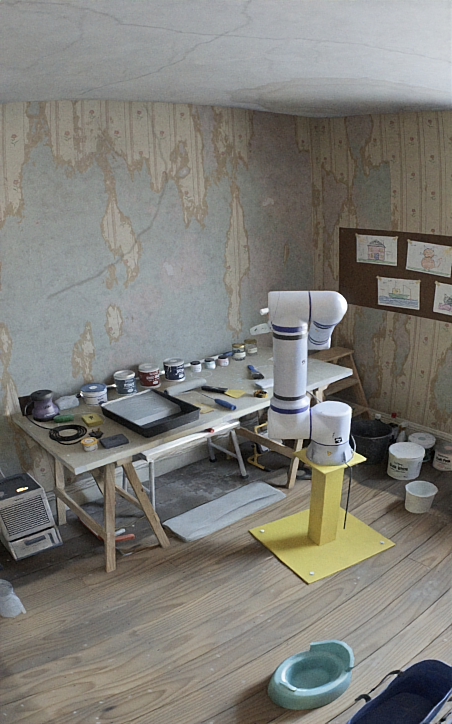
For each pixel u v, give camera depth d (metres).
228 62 1.625
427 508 2.650
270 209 3.114
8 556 2.377
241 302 3.201
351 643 1.783
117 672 1.654
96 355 2.675
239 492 2.953
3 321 2.296
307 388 2.668
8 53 1.173
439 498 2.777
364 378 3.622
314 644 1.623
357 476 3.083
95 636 1.860
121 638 1.857
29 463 2.598
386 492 2.888
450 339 3.006
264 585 2.191
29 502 2.293
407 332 3.231
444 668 1.313
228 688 1.577
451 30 1.036
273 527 2.615
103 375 2.738
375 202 3.072
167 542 2.485
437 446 3.096
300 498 2.888
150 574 2.285
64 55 1.321
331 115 2.959
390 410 3.530
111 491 2.168
